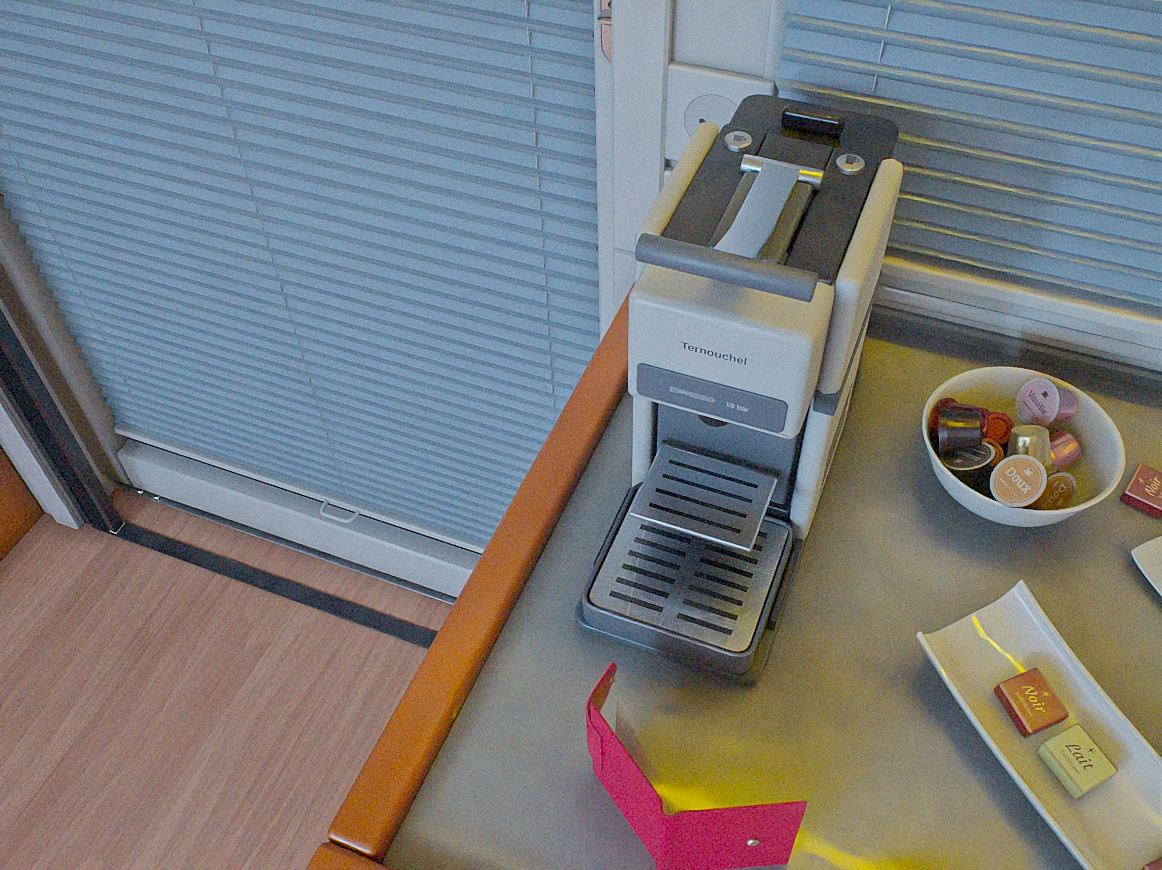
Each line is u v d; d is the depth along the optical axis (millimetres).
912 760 668
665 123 857
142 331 1649
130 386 1778
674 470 709
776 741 678
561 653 722
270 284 1444
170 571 1878
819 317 571
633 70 831
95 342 1712
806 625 732
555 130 1075
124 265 1548
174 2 1149
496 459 1533
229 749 1661
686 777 665
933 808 648
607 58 955
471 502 1635
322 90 1165
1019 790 654
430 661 704
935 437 784
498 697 702
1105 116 709
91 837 1577
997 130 745
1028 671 671
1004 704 667
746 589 706
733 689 702
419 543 1776
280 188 1291
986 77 721
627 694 702
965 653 688
